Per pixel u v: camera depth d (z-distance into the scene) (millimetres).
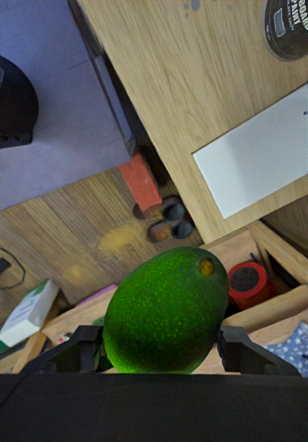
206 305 97
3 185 514
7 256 1422
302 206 895
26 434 62
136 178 918
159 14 288
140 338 101
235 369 115
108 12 283
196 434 61
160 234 1322
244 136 345
